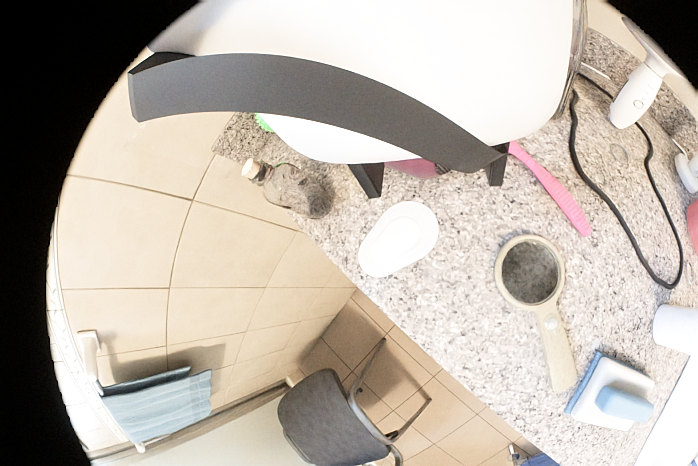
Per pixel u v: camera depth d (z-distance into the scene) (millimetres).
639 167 100
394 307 184
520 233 153
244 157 232
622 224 117
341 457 654
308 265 645
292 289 661
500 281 149
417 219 176
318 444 673
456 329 170
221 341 490
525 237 143
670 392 83
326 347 1192
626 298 121
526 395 152
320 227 206
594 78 92
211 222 273
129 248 124
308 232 210
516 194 152
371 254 188
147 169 95
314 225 208
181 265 256
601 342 131
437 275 173
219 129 165
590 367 130
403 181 180
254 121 195
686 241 77
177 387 286
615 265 125
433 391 1018
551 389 145
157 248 186
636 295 117
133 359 180
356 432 608
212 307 394
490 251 161
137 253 145
